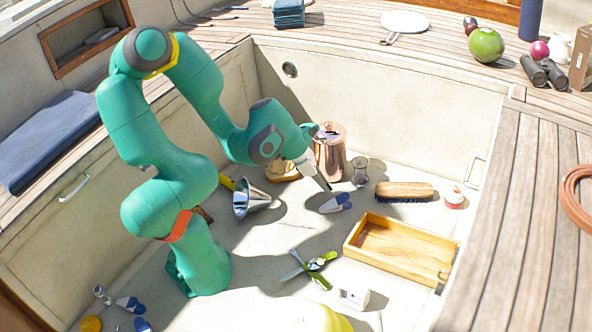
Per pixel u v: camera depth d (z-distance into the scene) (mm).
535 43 960
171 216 790
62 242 864
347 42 1150
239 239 1147
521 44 1099
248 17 1468
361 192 1240
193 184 808
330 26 1278
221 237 1160
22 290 762
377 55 1093
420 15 1244
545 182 615
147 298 1008
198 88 819
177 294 1014
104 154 908
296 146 1012
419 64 1034
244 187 1230
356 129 1334
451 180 1235
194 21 1545
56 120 921
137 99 720
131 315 965
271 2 1523
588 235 508
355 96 1242
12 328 366
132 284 1048
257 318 780
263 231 1162
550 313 427
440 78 1024
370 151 1364
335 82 1249
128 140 718
